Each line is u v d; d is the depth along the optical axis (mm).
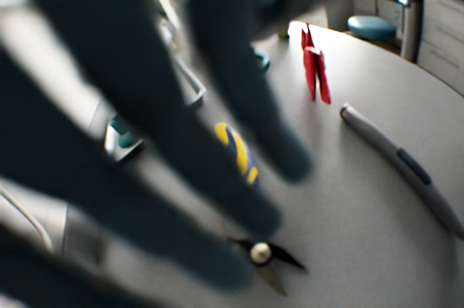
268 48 247
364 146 112
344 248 85
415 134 95
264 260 92
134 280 123
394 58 141
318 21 1557
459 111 75
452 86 669
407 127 101
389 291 57
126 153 202
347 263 79
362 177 102
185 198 152
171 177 173
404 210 77
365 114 125
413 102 107
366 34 753
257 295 89
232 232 120
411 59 990
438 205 59
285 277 90
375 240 78
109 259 145
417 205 73
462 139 67
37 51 175
